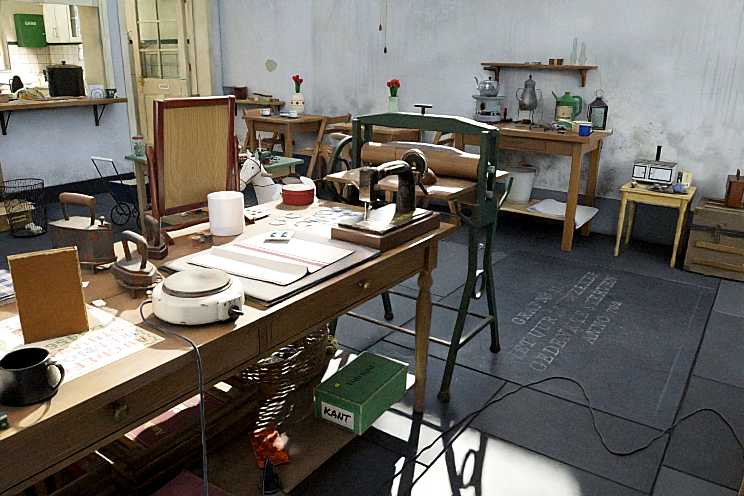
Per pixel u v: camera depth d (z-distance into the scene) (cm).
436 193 211.8
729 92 394.2
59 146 528.3
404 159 200.6
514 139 427.1
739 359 272.6
